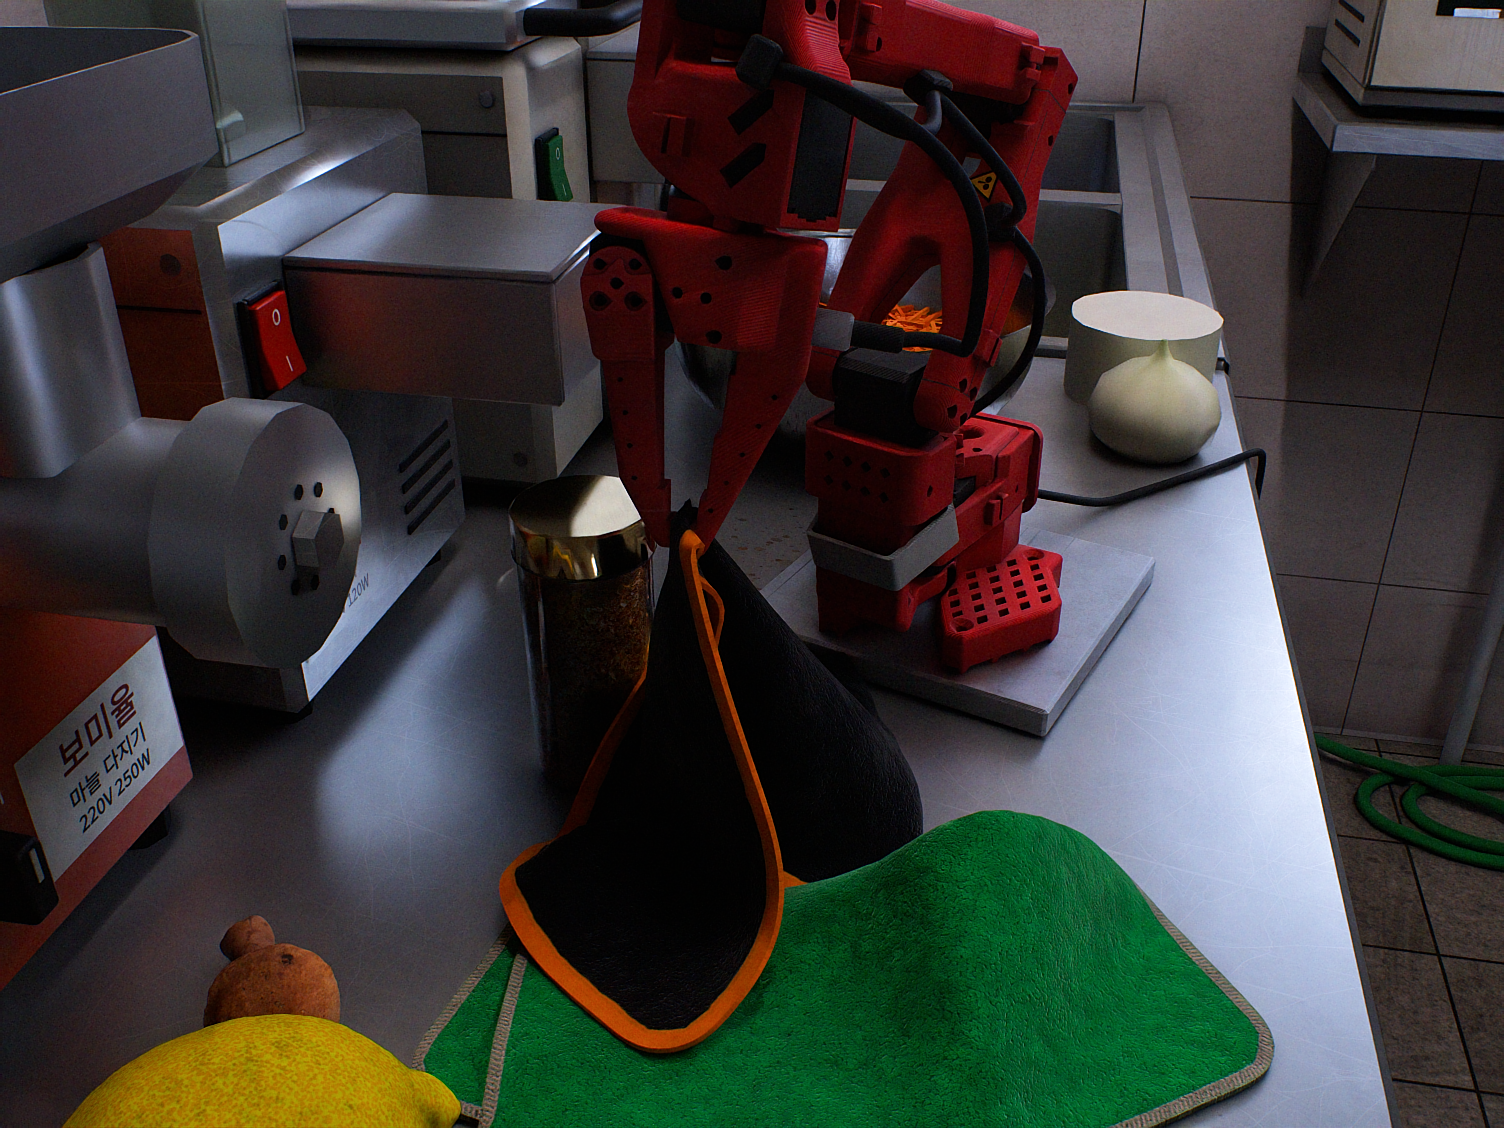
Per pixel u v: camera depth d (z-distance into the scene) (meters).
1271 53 1.562
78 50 0.370
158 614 0.342
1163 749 0.535
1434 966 1.578
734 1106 0.381
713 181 0.376
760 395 0.401
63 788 0.417
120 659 0.440
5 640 0.388
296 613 0.350
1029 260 0.494
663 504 0.416
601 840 0.456
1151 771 0.523
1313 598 1.876
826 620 0.579
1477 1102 1.412
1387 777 1.860
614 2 0.669
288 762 0.528
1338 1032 0.412
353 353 0.495
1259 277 1.685
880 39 0.394
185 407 0.472
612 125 0.694
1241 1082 0.392
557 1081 0.388
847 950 0.417
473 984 0.425
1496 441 1.721
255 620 0.332
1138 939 0.439
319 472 0.354
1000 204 0.478
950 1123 0.366
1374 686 1.921
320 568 0.360
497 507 0.715
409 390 0.497
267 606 0.335
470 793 0.512
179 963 0.437
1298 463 1.789
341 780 0.518
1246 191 1.640
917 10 0.405
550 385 0.485
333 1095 0.315
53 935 0.447
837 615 0.575
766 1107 0.378
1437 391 1.707
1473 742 1.931
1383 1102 0.389
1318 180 1.617
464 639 0.604
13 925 0.402
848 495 0.516
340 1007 0.421
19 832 0.401
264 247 0.471
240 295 0.460
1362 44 1.333
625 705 0.487
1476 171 1.576
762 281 0.382
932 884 0.409
